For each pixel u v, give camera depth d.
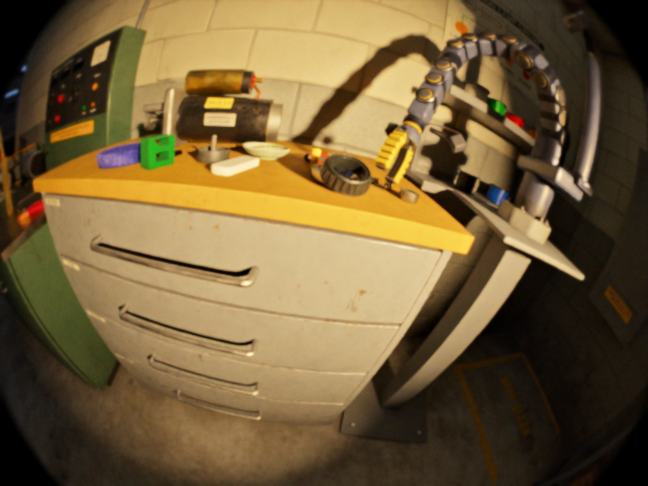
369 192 0.343
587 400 0.468
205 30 0.479
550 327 1.106
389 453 0.709
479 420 0.835
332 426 0.815
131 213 0.257
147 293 0.342
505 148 0.746
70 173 0.215
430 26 0.498
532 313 1.338
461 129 0.721
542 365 1.059
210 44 0.517
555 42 0.339
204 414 0.715
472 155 0.777
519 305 1.342
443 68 0.327
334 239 0.295
